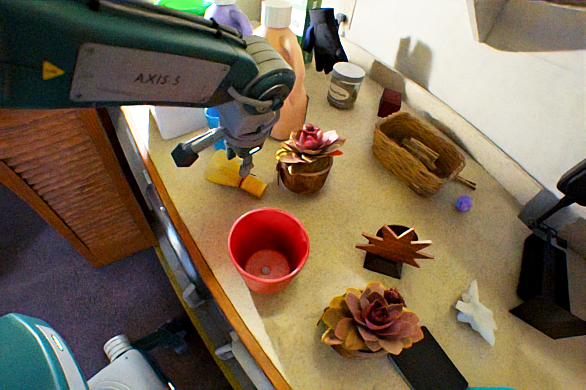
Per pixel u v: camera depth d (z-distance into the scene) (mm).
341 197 550
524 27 481
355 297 342
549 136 525
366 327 314
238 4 983
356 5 800
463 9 556
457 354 383
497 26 517
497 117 614
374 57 807
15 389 336
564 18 437
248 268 436
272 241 447
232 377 1067
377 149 602
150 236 1305
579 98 461
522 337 403
